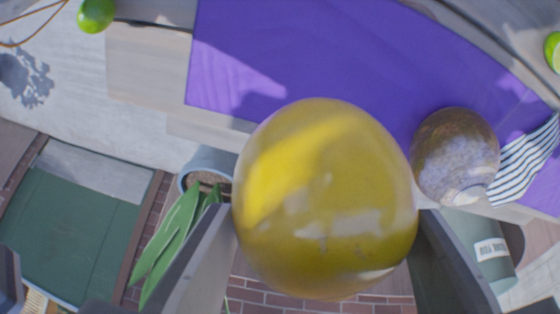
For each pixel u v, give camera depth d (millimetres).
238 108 417
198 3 306
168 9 313
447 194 343
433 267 73
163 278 62
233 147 929
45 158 1469
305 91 388
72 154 1569
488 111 369
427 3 278
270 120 93
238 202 86
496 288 1409
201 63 367
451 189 334
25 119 1494
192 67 372
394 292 1573
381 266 73
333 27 319
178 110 429
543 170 429
